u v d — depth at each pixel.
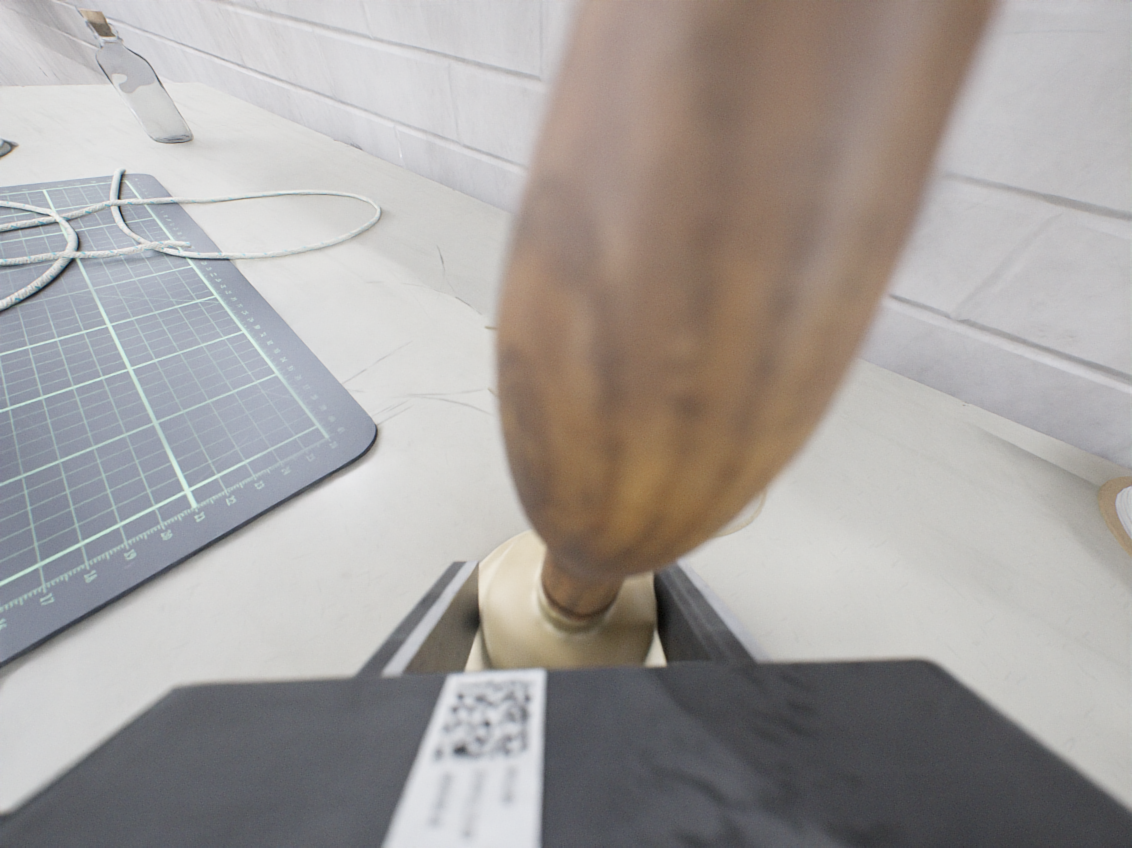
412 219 0.341
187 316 0.216
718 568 0.149
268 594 0.128
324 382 0.191
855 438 0.206
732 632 0.066
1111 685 0.135
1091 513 0.187
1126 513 0.183
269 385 0.186
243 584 0.129
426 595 0.081
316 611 0.126
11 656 0.109
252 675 0.113
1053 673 0.135
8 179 0.314
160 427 0.164
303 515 0.147
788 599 0.143
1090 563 0.167
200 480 0.150
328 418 0.176
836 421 0.214
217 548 0.136
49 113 0.434
